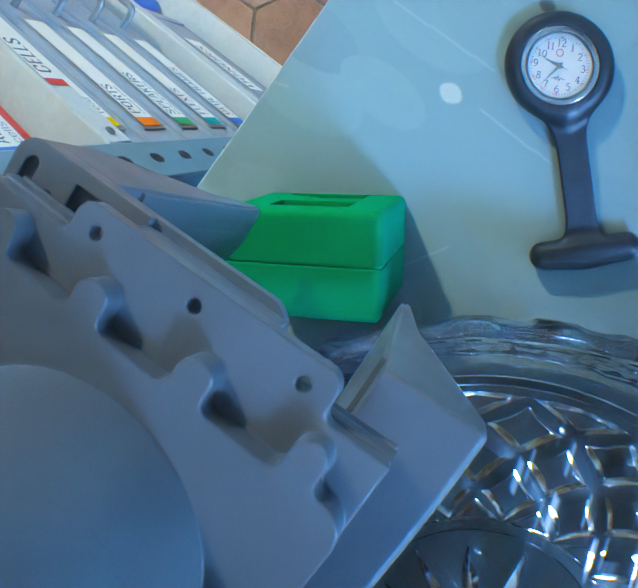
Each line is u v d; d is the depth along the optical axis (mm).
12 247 112
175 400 97
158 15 1081
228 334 101
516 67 216
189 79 750
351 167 252
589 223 210
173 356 104
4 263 111
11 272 110
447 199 237
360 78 249
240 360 99
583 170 210
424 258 241
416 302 243
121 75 615
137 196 137
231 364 100
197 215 162
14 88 446
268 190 267
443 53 235
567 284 219
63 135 430
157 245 107
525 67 215
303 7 1172
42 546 67
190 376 96
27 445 79
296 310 212
